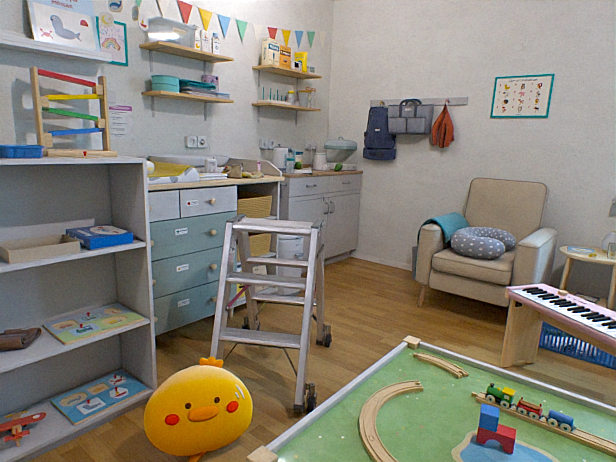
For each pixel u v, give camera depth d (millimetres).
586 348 2384
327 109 4178
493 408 988
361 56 3880
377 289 3351
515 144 3185
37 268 1609
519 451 965
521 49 3066
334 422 1039
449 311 2963
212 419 1458
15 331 1507
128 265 1777
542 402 1156
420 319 2807
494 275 2588
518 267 2534
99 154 1570
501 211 3100
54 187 1608
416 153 3688
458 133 3437
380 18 3708
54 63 1559
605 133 2831
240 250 2107
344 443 968
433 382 1232
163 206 2124
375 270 3850
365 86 3900
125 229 1746
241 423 1525
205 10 2910
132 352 1874
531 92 3057
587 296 2802
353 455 932
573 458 950
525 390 1210
